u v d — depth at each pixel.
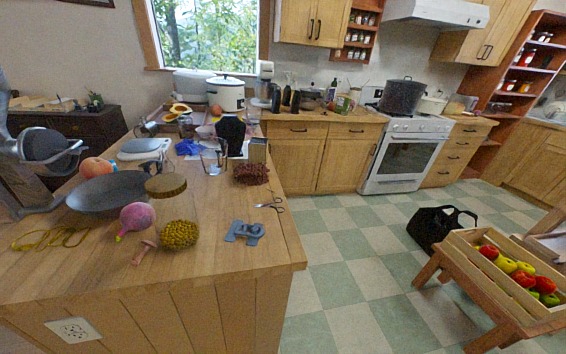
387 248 1.687
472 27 1.773
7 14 1.400
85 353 0.524
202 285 0.435
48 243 0.441
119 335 0.511
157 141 0.889
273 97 1.560
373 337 1.131
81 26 1.508
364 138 1.890
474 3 1.620
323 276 1.420
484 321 1.256
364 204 2.181
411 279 1.460
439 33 2.075
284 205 0.636
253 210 0.603
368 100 2.232
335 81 2.039
